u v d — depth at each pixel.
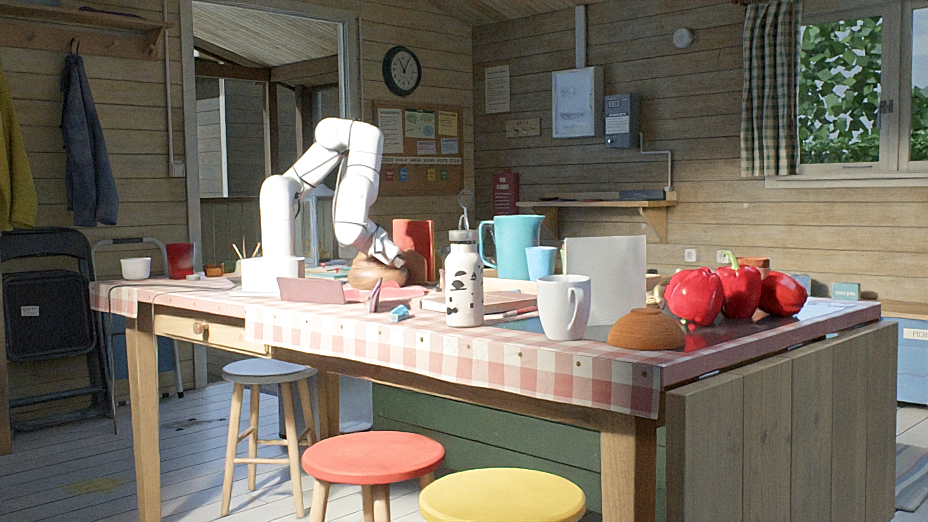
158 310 2.402
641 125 4.980
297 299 1.996
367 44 5.211
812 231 4.340
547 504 1.526
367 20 5.206
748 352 1.408
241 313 1.983
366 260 2.216
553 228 5.404
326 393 3.000
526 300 1.804
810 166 4.357
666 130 4.871
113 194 3.908
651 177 4.957
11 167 3.651
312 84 7.811
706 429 1.250
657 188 4.935
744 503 1.344
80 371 4.077
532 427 2.653
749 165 4.430
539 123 5.473
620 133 4.951
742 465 1.337
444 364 1.526
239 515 2.722
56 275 3.844
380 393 3.143
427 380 1.663
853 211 4.196
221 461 3.274
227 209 7.299
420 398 2.996
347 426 3.540
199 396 4.329
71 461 3.306
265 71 7.476
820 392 1.535
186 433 3.664
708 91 4.679
